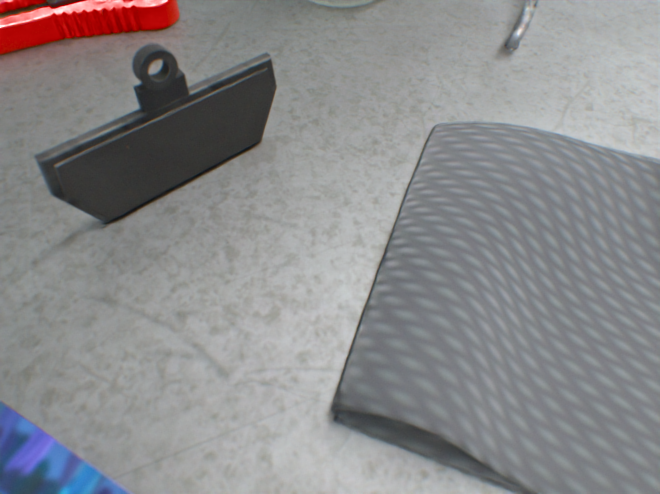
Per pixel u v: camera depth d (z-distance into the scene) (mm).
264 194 173
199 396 131
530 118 206
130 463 120
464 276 133
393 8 249
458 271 134
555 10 258
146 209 166
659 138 203
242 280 152
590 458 123
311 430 128
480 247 139
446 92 212
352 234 165
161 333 141
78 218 162
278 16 239
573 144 167
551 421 127
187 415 128
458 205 149
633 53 239
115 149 141
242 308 147
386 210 172
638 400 132
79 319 142
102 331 140
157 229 161
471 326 126
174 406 129
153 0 220
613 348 140
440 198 154
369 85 212
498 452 118
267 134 191
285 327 144
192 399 130
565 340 140
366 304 144
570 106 212
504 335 132
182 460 122
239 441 125
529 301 142
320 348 141
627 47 241
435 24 243
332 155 186
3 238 156
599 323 144
